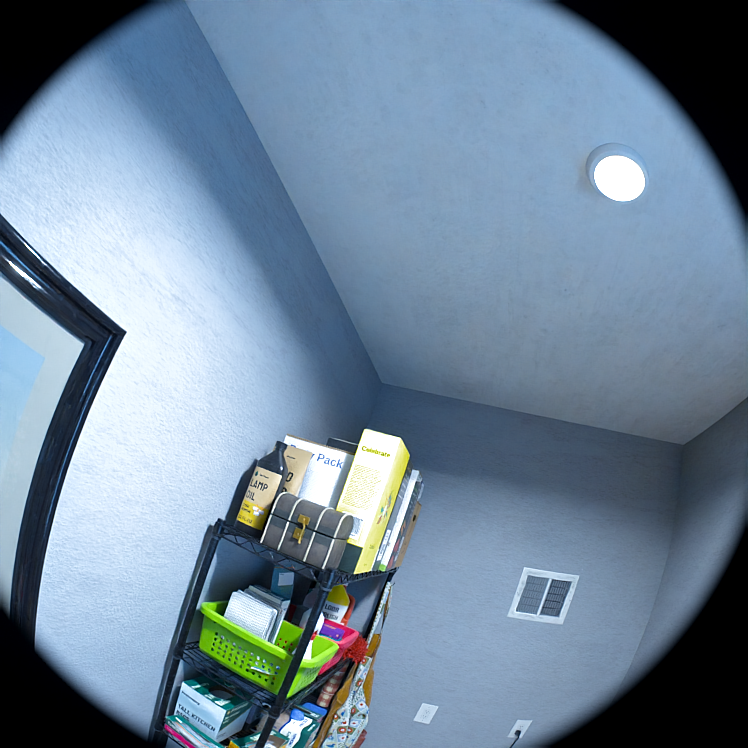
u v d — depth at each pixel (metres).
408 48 0.533
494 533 1.690
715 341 0.820
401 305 1.431
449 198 0.889
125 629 0.684
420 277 1.237
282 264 1.124
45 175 0.400
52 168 0.407
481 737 1.136
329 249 1.260
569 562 1.498
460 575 1.641
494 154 0.713
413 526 1.659
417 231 1.045
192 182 0.725
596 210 0.714
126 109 0.494
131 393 0.706
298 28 0.533
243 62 0.638
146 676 0.728
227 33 0.555
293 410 1.356
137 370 0.712
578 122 0.536
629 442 1.651
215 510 1.026
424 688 1.388
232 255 0.915
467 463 1.889
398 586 1.696
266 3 0.471
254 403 1.132
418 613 1.604
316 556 0.881
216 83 0.668
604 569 1.411
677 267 0.705
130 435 0.715
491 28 0.426
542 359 1.401
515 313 1.217
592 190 0.671
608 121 0.493
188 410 0.878
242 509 1.027
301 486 1.149
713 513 0.987
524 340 1.336
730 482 0.917
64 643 0.486
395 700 1.386
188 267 0.789
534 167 0.697
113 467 0.676
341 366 1.663
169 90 0.563
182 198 0.715
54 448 0.506
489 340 1.429
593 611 1.325
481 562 1.642
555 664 1.251
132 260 0.642
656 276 0.777
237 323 0.993
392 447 1.085
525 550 1.603
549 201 0.763
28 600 0.405
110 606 0.648
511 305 1.188
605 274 0.878
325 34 0.540
